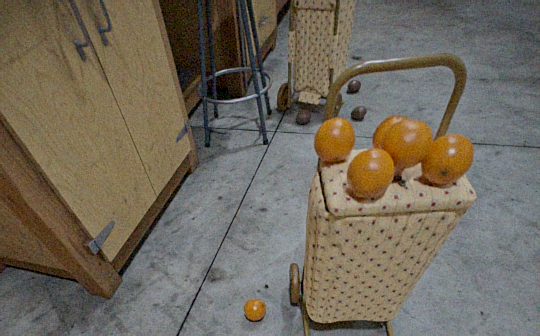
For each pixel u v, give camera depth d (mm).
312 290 735
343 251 576
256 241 1149
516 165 1236
